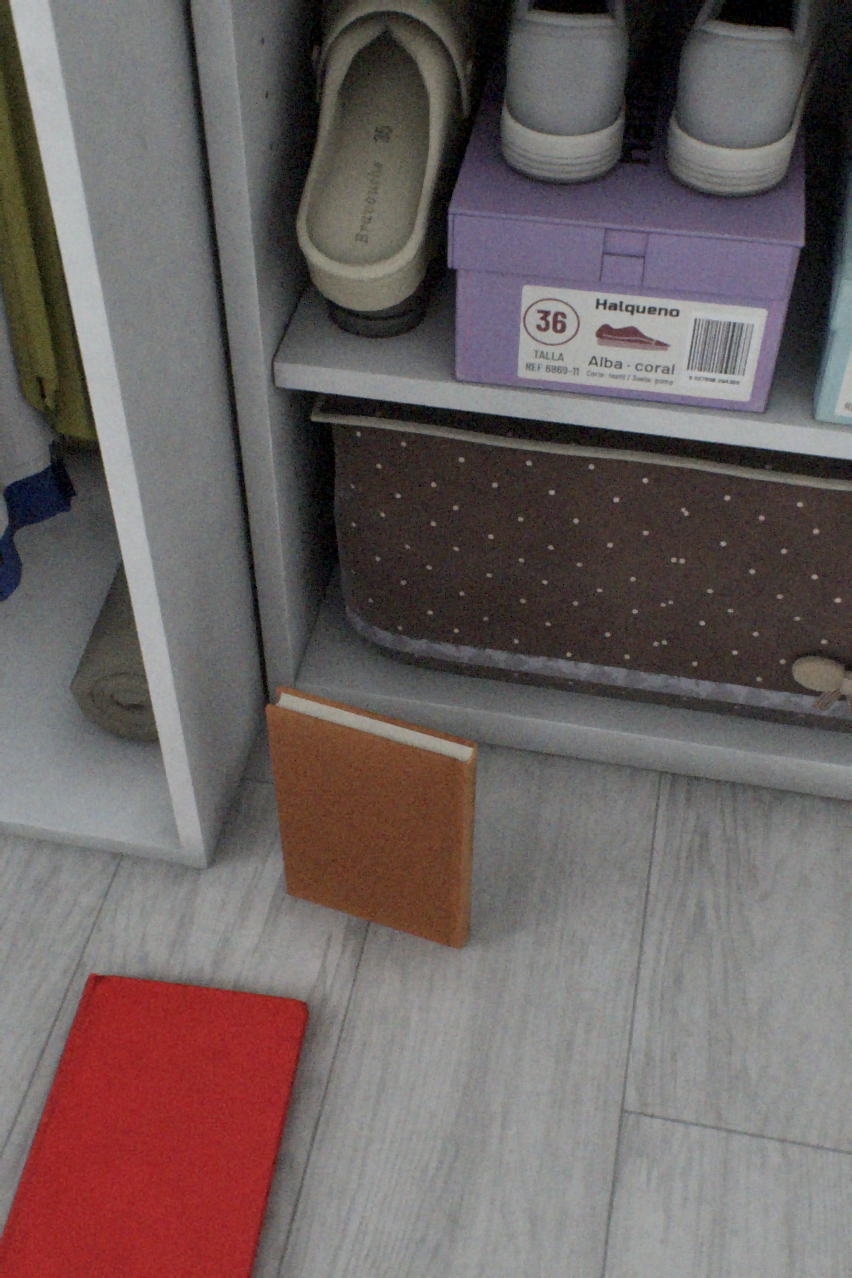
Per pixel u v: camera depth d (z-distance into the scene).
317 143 0.893
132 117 0.739
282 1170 0.946
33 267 0.912
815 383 0.941
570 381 0.931
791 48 0.806
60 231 0.712
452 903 1.015
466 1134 0.963
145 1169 0.930
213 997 1.011
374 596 1.114
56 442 1.043
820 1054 1.001
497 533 1.040
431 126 0.879
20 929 1.065
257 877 1.095
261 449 0.998
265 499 1.030
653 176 0.878
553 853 1.110
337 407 1.004
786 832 1.124
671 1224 0.924
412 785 0.934
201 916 1.073
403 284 0.900
